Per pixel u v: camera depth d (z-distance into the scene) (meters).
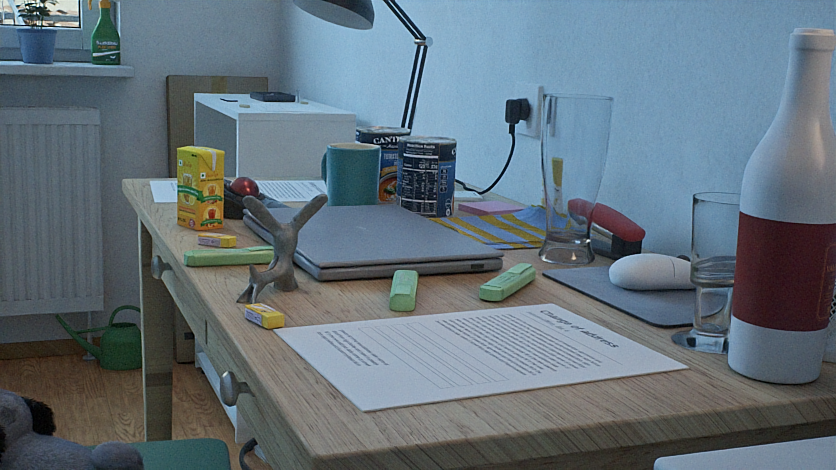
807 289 0.806
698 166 1.260
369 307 1.004
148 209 1.469
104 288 3.130
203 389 2.877
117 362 2.994
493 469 0.750
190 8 3.057
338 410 0.731
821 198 0.789
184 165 1.337
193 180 1.326
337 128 2.394
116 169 3.072
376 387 0.775
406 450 0.674
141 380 2.928
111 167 3.065
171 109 3.022
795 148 0.794
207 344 1.238
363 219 1.338
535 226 1.438
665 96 1.318
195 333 1.319
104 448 1.122
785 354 0.818
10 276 2.922
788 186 0.792
